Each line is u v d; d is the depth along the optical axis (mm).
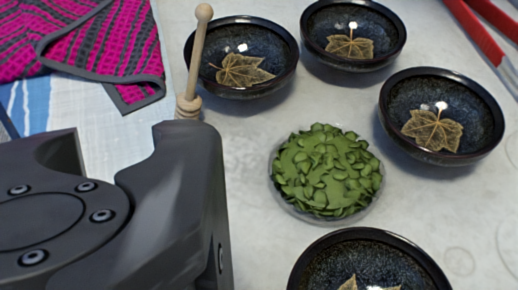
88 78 390
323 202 311
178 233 84
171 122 171
